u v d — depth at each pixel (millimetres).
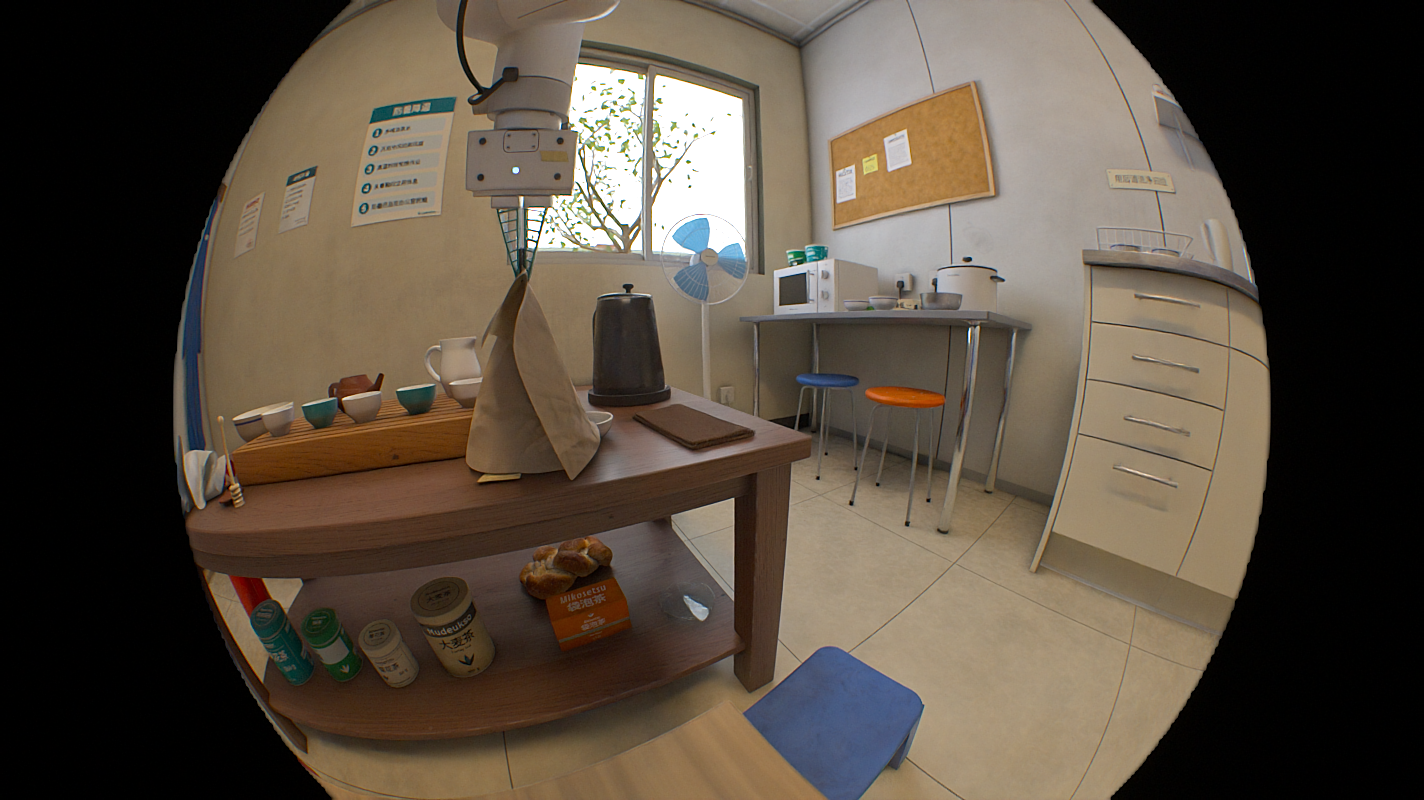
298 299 795
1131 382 496
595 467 353
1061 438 1023
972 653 550
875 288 1665
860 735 294
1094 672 359
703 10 1372
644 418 520
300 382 865
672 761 100
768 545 477
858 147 1619
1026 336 1114
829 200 1913
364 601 472
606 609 528
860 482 1470
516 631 517
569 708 383
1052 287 978
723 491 442
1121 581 519
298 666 204
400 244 1031
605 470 346
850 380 1459
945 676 514
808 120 1894
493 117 206
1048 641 503
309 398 903
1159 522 414
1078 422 635
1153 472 444
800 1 1291
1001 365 1231
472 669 398
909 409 1680
